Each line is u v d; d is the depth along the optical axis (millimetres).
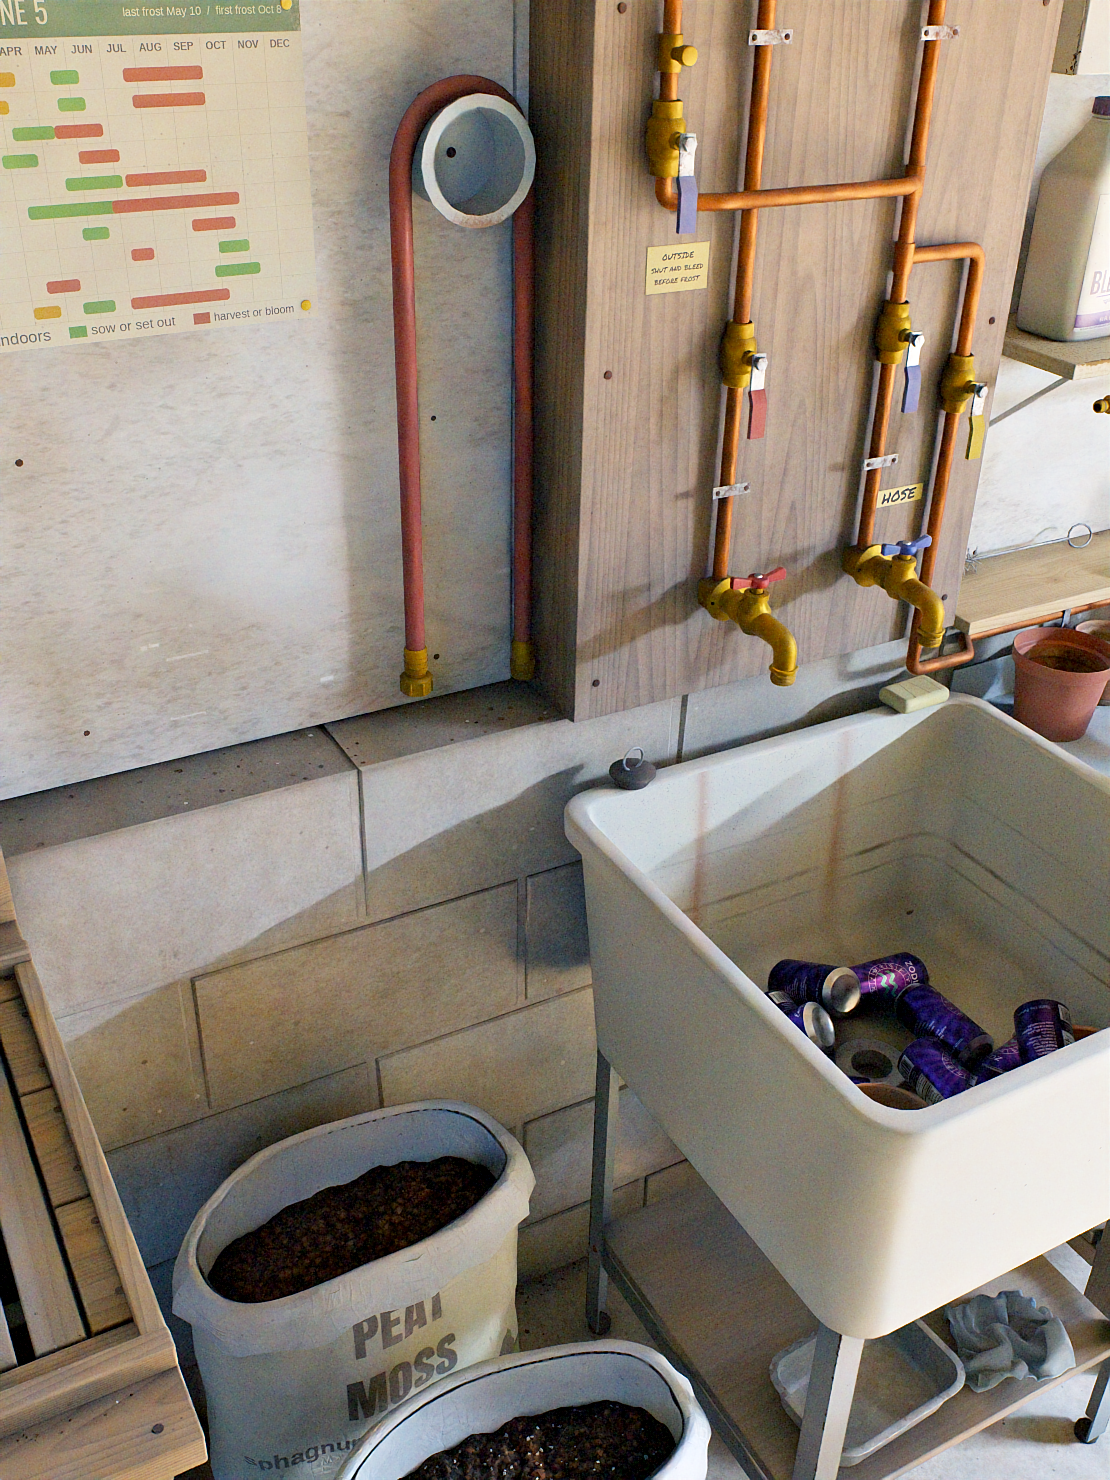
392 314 1411
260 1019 1613
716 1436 1880
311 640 1536
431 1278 1524
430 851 1621
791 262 1443
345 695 1589
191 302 1310
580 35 1268
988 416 1676
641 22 1251
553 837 1702
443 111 1275
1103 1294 1955
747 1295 1835
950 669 1913
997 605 1857
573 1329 2016
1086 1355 1768
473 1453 1473
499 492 1564
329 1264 1573
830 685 1814
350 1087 1730
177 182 1257
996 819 1815
